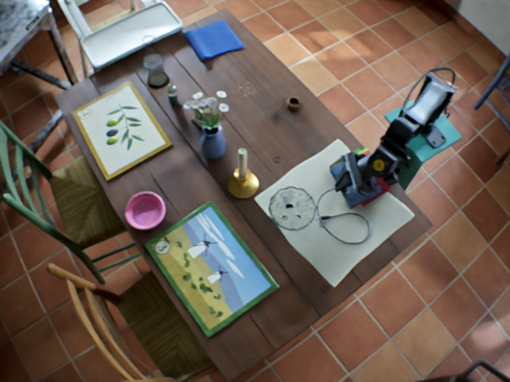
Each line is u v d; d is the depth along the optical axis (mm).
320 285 1256
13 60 2490
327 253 1300
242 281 1252
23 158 2156
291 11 2842
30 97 2486
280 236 1322
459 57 2721
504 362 1817
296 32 2746
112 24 1679
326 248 1307
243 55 1647
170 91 1462
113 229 1635
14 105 2460
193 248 1294
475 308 1956
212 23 1723
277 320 1208
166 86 1572
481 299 1978
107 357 1024
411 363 1843
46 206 2160
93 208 1663
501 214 2193
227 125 1498
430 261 2071
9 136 1409
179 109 1525
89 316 1912
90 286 1270
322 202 1375
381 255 1300
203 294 1232
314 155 1452
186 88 1568
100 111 1512
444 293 1995
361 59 2658
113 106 1522
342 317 1947
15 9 1756
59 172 1739
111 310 1931
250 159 1440
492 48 2722
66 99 1544
